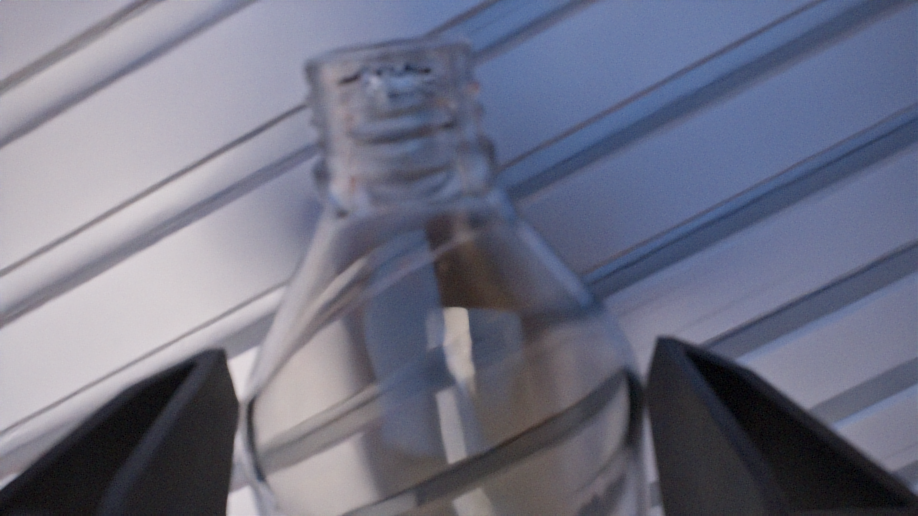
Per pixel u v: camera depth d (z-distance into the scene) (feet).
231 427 0.406
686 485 0.357
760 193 0.592
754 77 0.523
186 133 0.499
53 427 0.616
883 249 0.575
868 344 0.605
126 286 0.535
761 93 0.522
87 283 0.532
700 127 0.527
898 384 0.638
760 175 0.544
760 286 0.577
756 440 0.370
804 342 0.599
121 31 0.509
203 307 0.546
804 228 0.563
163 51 0.481
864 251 0.574
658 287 0.571
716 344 0.633
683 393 0.360
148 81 0.485
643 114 0.561
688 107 0.536
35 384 0.557
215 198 0.539
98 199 0.511
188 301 0.543
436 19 0.486
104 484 0.354
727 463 0.305
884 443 0.643
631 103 0.557
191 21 0.511
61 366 0.553
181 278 0.536
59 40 0.472
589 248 0.554
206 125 0.499
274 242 0.532
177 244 0.527
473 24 0.527
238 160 0.548
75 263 0.566
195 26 0.512
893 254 0.622
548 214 0.542
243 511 0.614
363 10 0.480
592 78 0.508
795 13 0.507
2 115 0.523
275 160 0.550
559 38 0.497
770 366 0.605
